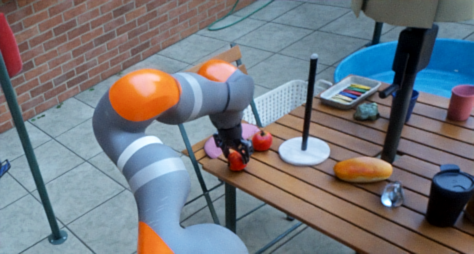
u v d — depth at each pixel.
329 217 1.333
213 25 4.319
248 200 2.502
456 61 2.824
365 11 1.162
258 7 4.370
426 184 1.334
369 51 2.975
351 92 1.733
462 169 1.342
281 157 1.569
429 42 1.199
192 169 2.817
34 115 3.846
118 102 1.087
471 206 1.190
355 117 1.629
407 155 1.447
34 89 3.733
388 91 1.259
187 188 1.045
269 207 2.425
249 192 1.501
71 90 3.913
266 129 1.717
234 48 2.093
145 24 3.977
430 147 1.448
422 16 1.059
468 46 2.751
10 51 2.022
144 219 1.031
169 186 1.022
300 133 1.650
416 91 1.514
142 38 4.028
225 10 4.354
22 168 3.303
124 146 1.115
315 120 1.684
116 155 1.129
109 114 1.116
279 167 1.544
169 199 1.014
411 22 1.078
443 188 1.141
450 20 1.045
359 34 3.526
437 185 1.153
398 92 1.318
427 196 1.305
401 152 1.459
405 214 1.274
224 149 1.566
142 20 3.943
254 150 1.644
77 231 2.657
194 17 4.208
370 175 1.368
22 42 3.500
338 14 3.859
